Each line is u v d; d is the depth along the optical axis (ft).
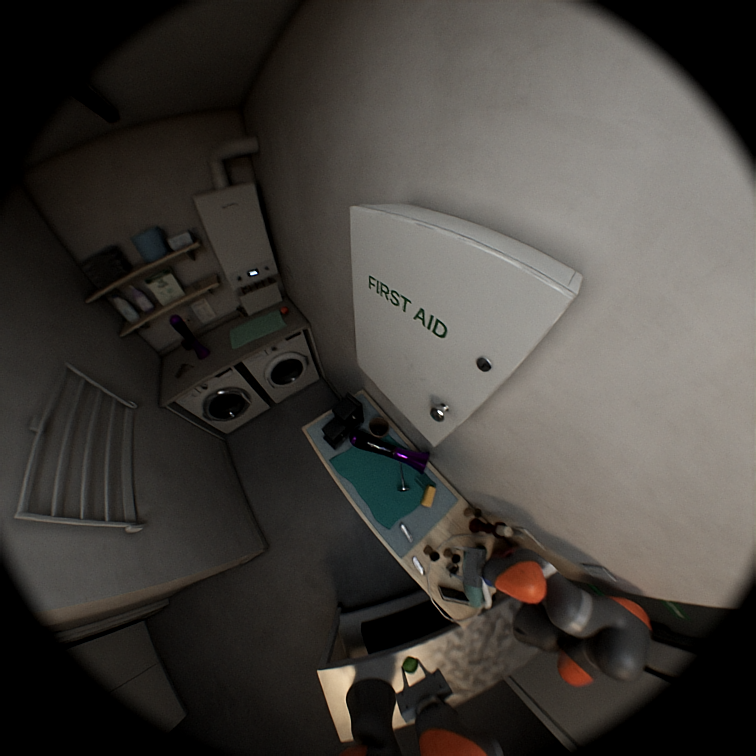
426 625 2.425
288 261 3.954
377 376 1.806
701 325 0.267
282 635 2.470
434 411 1.117
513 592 1.067
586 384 0.786
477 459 1.998
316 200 1.859
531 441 1.272
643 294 0.424
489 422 1.581
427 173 0.867
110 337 2.198
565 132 0.329
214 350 4.275
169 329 3.835
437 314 0.857
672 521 0.428
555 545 1.434
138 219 1.969
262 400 5.951
